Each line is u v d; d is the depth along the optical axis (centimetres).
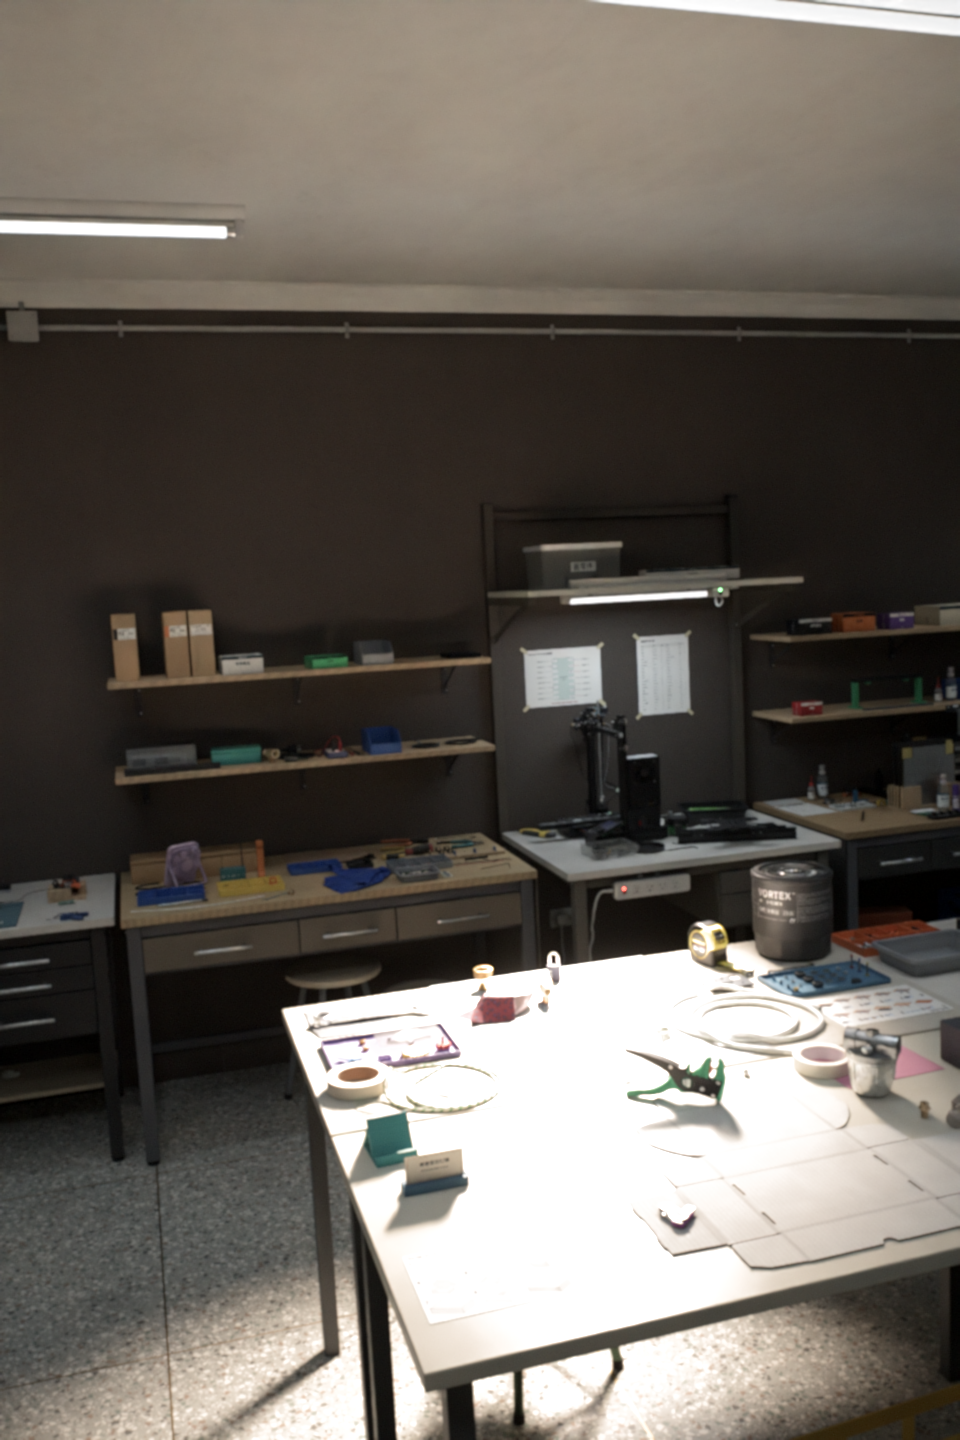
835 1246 161.1
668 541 461.0
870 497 484.0
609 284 431.6
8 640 397.8
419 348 427.4
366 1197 181.2
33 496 396.0
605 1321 148.0
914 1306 275.3
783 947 277.9
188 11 212.8
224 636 417.4
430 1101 213.6
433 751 411.1
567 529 449.1
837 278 439.0
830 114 277.4
